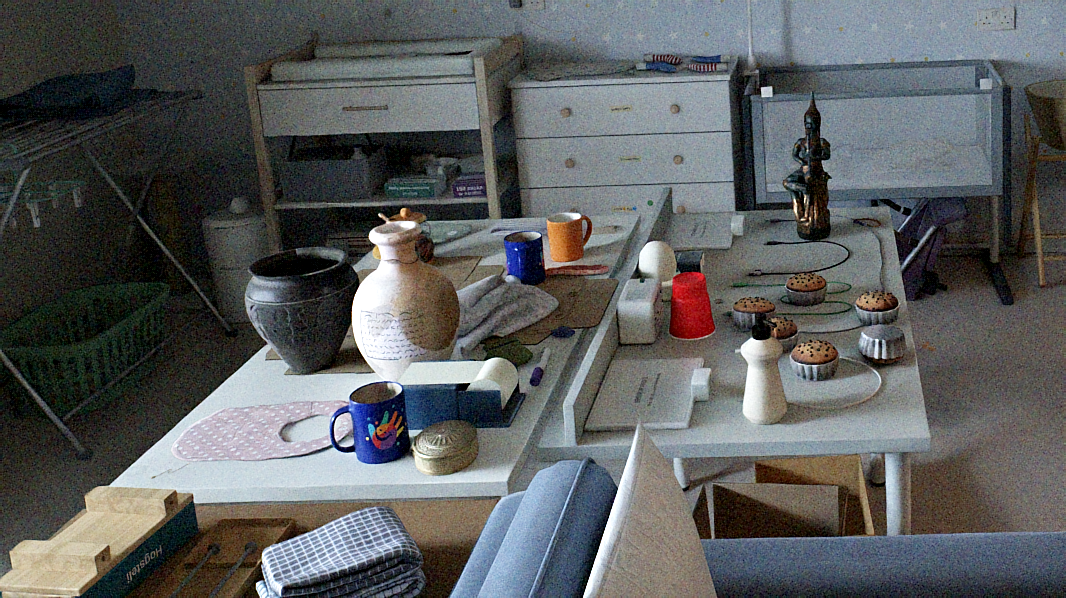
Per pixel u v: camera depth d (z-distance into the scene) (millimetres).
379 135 4784
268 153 4251
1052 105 4296
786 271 2583
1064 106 4277
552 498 1504
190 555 1586
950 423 3422
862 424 1890
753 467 3228
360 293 2049
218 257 4361
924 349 3927
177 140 4813
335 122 4199
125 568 1521
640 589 1298
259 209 4470
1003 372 3733
